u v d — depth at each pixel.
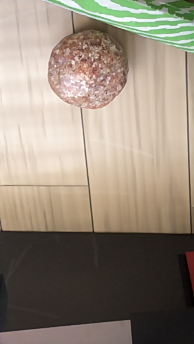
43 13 0.372
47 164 0.412
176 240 0.413
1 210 0.431
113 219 0.421
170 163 0.398
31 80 0.390
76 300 0.386
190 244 0.409
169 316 0.165
